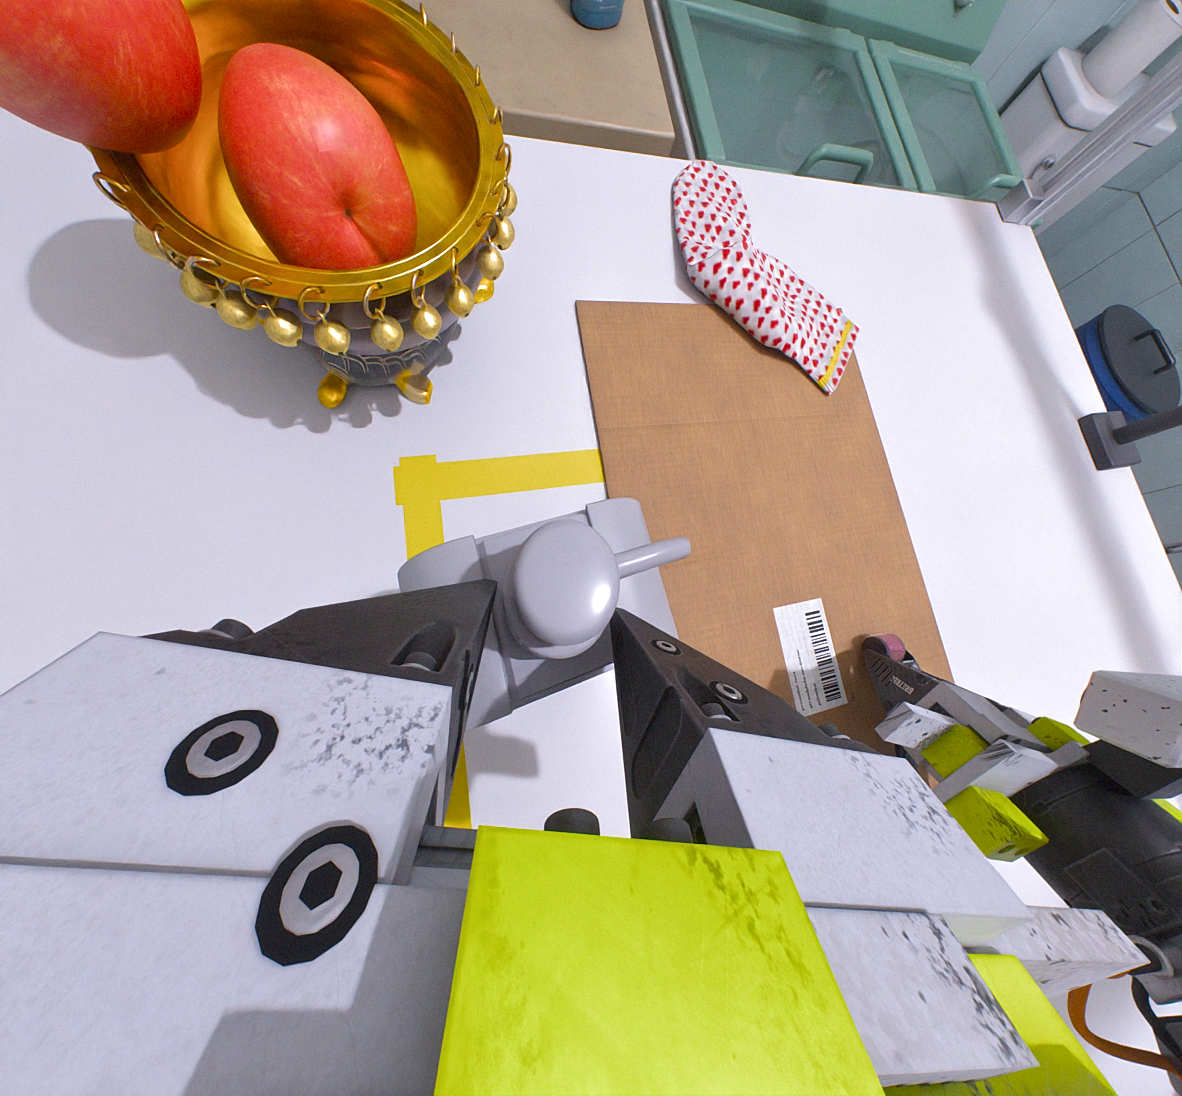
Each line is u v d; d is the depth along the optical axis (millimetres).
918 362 369
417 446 240
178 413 213
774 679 262
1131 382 1129
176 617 195
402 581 127
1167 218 1205
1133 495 407
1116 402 1161
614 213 317
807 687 266
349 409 235
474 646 70
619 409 276
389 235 178
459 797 207
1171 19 718
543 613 82
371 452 233
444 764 53
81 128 118
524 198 298
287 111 141
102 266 219
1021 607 335
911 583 307
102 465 200
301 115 143
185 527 203
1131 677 143
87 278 216
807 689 266
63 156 226
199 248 139
